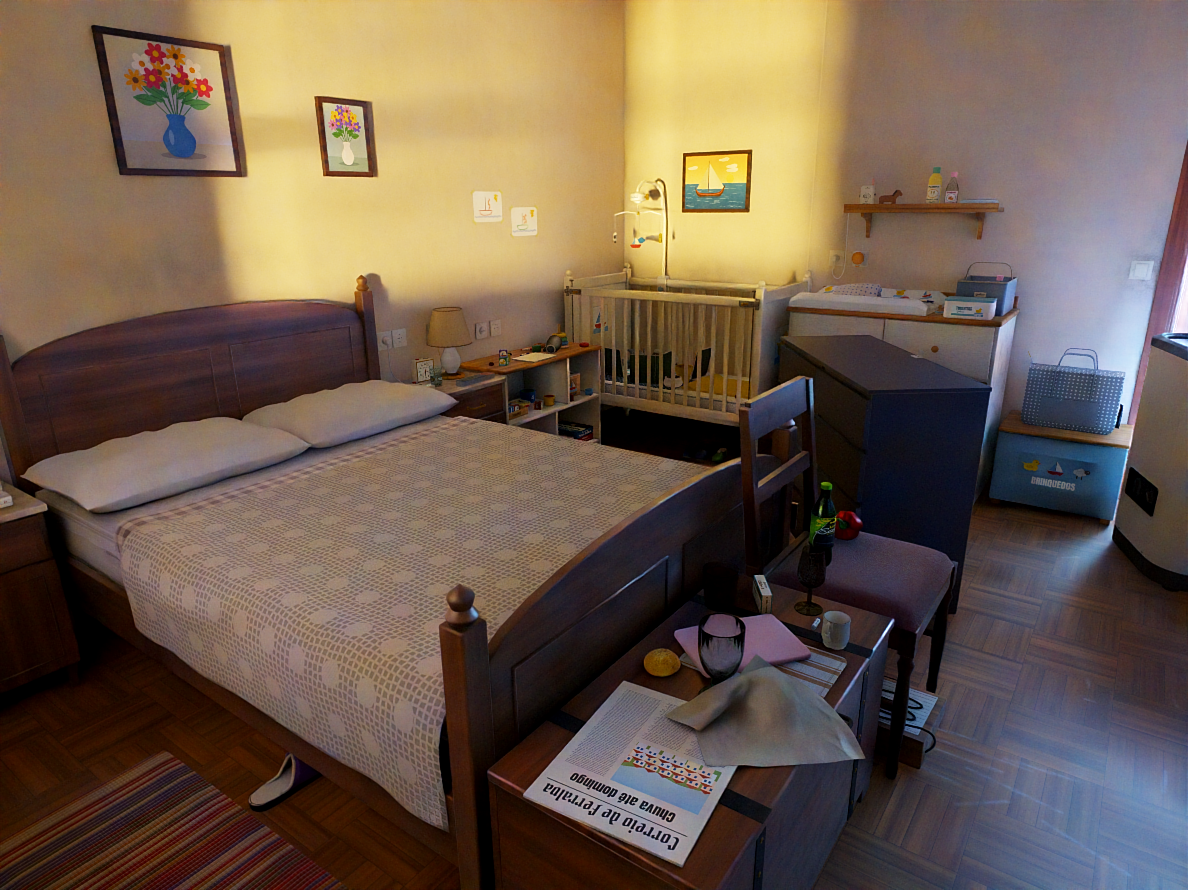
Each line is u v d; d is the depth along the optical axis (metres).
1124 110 3.268
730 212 4.414
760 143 4.227
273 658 1.613
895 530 2.552
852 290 3.841
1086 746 2.014
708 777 1.254
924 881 1.622
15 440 2.330
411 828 1.469
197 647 1.837
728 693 1.381
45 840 1.743
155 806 1.838
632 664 1.572
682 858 1.101
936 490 2.513
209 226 2.757
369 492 2.295
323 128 3.033
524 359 3.904
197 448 2.375
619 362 4.507
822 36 3.898
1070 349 3.611
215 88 2.674
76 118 2.370
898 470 2.485
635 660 1.585
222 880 1.635
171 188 2.630
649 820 1.169
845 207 3.885
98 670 2.398
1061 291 3.572
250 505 2.204
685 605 1.799
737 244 4.459
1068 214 3.479
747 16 4.092
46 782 1.932
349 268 3.266
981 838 1.729
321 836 1.757
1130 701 2.192
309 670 1.539
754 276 4.448
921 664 2.377
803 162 4.116
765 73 4.113
